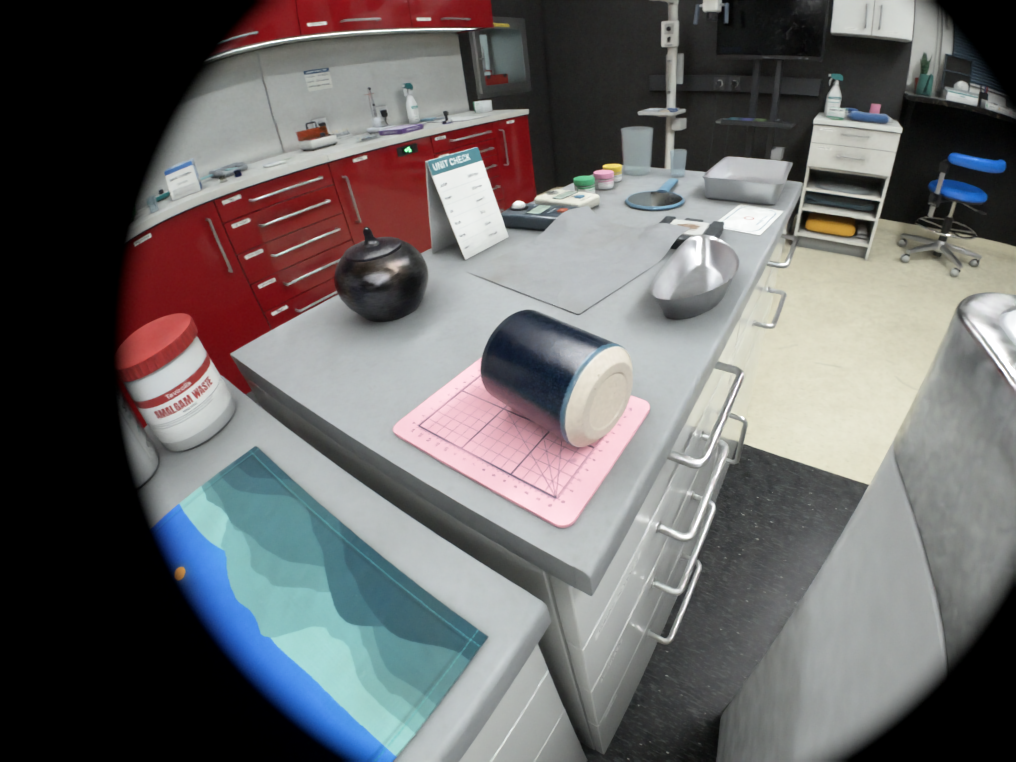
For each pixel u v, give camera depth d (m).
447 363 0.416
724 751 0.662
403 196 2.074
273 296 1.635
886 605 0.263
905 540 0.257
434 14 2.103
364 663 0.211
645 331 0.448
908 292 2.280
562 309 0.496
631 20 2.973
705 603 1.014
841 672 0.306
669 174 1.032
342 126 2.165
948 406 0.232
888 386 1.639
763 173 0.958
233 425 0.378
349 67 2.091
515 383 0.295
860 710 0.253
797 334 1.979
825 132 2.377
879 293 2.280
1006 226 2.582
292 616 0.230
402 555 0.270
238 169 1.565
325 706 0.188
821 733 0.304
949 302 2.172
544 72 3.498
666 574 0.661
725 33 2.407
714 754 0.742
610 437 0.322
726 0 2.302
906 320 2.039
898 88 2.386
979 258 2.495
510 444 0.320
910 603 0.233
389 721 0.186
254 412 0.394
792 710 0.394
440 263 0.629
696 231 0.634
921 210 2.858
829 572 0.383
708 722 0.796
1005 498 0.168
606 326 0.460
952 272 2.417
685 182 0.961
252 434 0.368
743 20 2.320
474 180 0.640
